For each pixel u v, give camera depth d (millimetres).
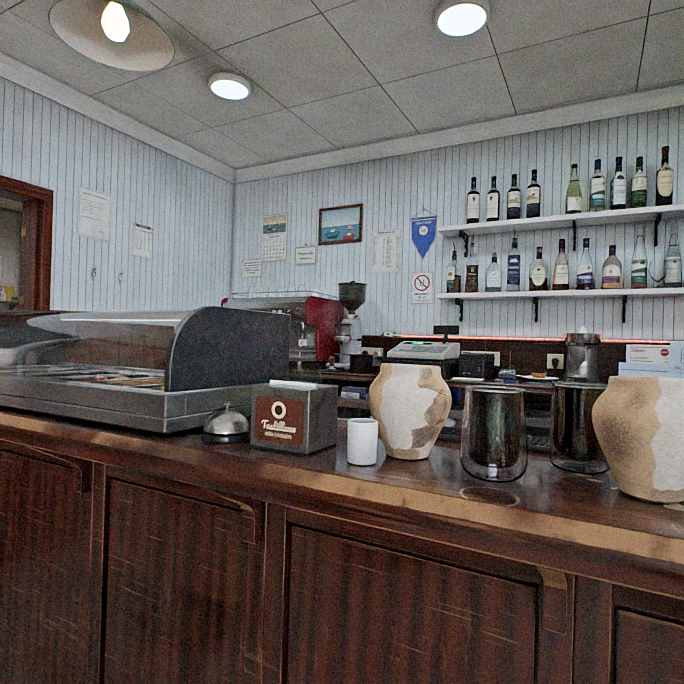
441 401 686
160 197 3217
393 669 781
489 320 2870
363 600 809
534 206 2635
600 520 478
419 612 761
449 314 2989
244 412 981
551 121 2701
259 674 899
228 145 3313
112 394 866
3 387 1045
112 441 817
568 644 649
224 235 3781
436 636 747
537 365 2717
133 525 1092
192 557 1002
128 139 2989
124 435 818
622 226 2545
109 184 2880
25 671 1291
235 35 2108
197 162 3479
